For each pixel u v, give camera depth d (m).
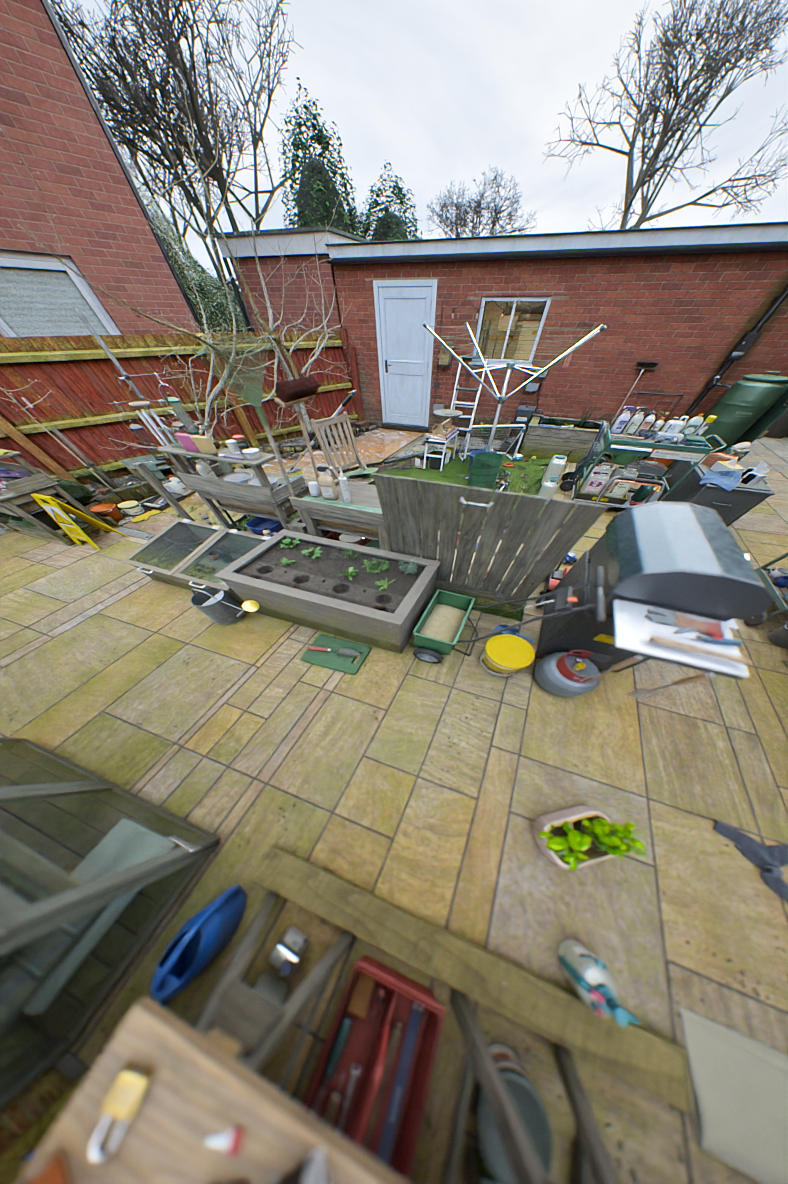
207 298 4.256
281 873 1.108
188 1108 0.454
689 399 3.919
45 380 2.852
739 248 2.817
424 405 5.060
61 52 2.509
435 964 0.956
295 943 0.973
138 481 3.593
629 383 3.972
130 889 0.819
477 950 0.975
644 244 3.008
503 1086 0.678
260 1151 0.431
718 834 1.241
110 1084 0.468
